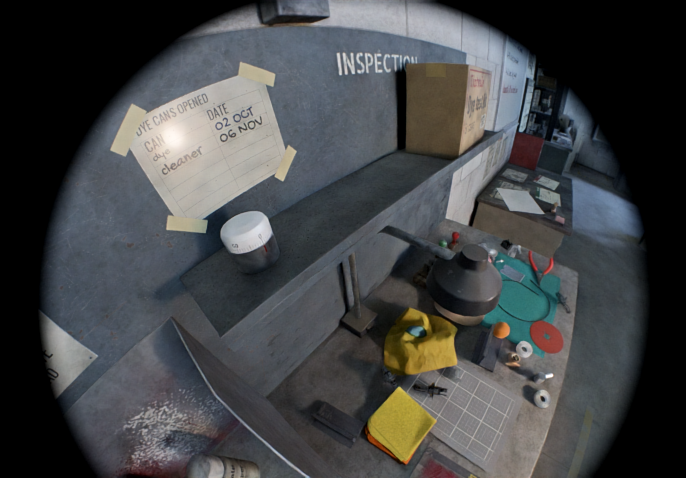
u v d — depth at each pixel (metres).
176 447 0.422
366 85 0.378
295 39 0.242
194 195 0.268
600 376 1.212
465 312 0.325
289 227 0.348
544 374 0.522
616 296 1.608
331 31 0.266
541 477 0.941
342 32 0.279
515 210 1.353
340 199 0.391
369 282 0.777
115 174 0.185
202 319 0.364
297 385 0.634
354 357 0.672
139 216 0.227
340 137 0.403
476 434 0.485
